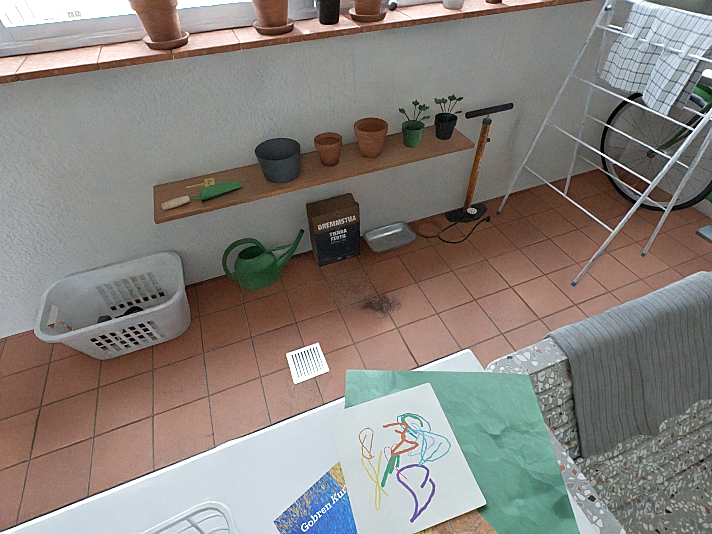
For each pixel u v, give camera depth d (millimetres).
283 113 1418
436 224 2059
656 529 619
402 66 1469
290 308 1693
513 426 391
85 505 350
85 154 1259
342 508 343
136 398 1412
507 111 1824
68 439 1312
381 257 1908
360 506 343
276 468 369
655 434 566
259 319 1654
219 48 1110
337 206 1682
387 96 1531
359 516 338
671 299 580
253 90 1322
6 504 1177
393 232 2034
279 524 336
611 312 568
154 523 339
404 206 1999
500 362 520
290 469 368
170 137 1324
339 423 397
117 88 1168
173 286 1691
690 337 589
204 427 1331
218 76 1251
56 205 1334
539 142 2058
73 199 1342
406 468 364
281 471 367
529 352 530
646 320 556
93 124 1209
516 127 1918
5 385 1461
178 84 1223
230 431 1319
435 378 430
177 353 1543
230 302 1725
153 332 1502
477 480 357
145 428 1333
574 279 1776
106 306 1634
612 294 1709
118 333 1423
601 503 401
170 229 1568
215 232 1662
